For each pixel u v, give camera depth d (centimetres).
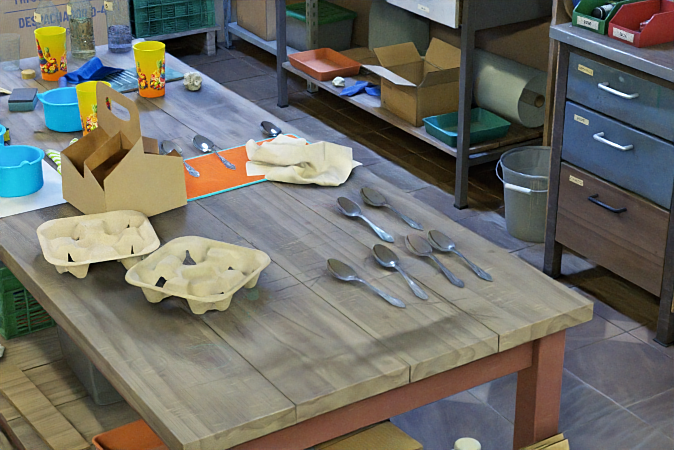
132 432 277.5
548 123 436.3
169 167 256.2
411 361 206.8
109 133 260.5
